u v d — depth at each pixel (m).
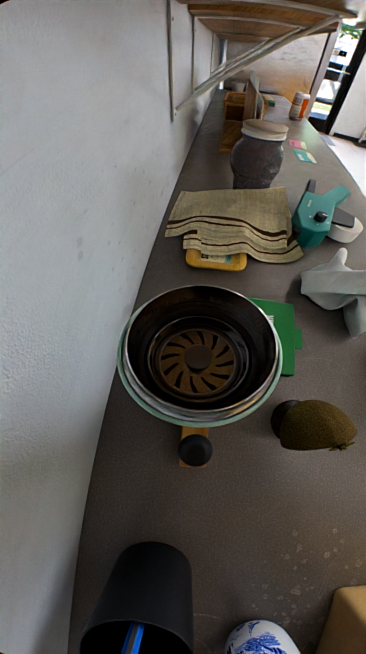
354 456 0.197
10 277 0.084
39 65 0.055
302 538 0.162
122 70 0.111
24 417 0.101
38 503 0.108
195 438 0.156
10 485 0.087
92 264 0.156
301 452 0.202
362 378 0.236
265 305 0.259
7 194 0.071
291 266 0.309
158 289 0.286
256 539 0.164
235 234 0.308
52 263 0.111
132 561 0.132
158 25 0.126
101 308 0.184
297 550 0.156
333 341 0.257
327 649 0.089
